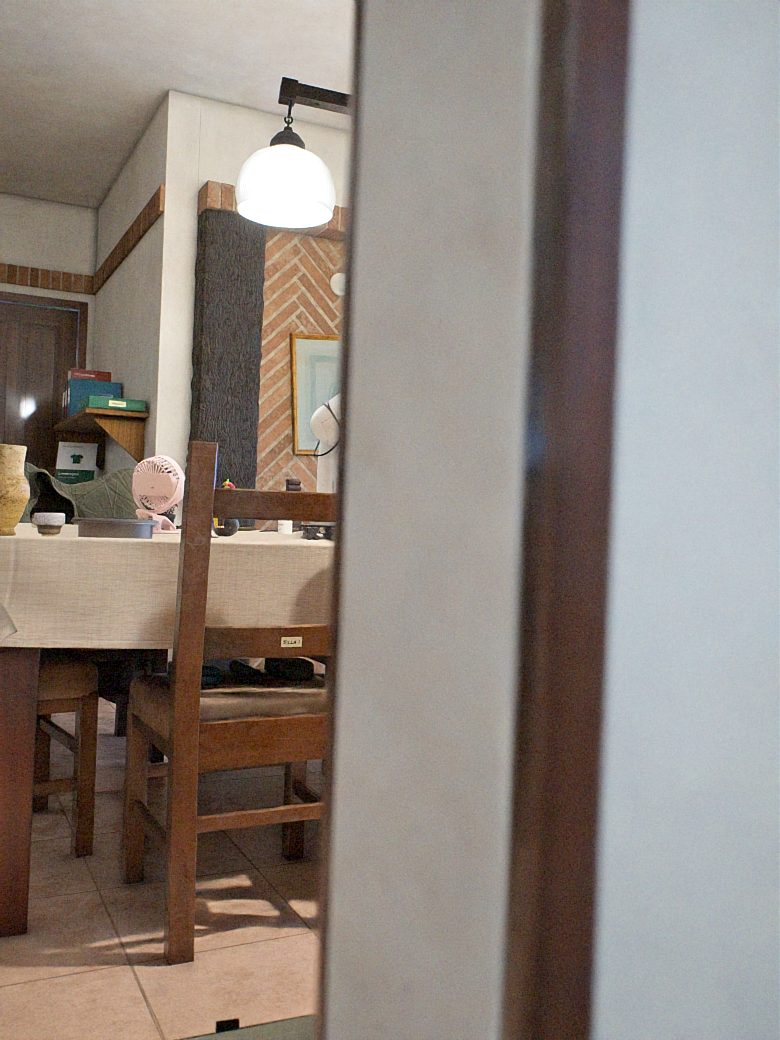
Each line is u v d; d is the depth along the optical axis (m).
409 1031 0.305
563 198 0.248
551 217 0.249
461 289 0.291
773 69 0.300
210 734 1.739
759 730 0.302
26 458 5.506
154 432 4.016
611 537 0.257
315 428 2.430
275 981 1.642
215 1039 1.073
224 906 1.946
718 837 0.295
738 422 0.296
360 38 0.369
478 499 0.277
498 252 0.272
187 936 1.701
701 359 0.288
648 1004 0.284
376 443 0.342
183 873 1.703
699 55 0.286
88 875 2.082
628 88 0.256
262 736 1.786
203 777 2.880
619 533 0.275
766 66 0.298
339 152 4.336
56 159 4.842
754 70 0.296
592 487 0.253
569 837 0.252
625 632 0.277
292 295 4.230
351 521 0.360
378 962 0.326
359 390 0.357
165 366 3.998
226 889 2.034
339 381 0.375
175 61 3.733
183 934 1.698
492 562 0.269
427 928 0.296
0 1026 1.468
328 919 0.369
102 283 5.324
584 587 0.252
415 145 0.322
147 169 4.342
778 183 0.302
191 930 1.705
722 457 0.293
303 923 1.879
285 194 2.382
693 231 0.286
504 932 0.260
